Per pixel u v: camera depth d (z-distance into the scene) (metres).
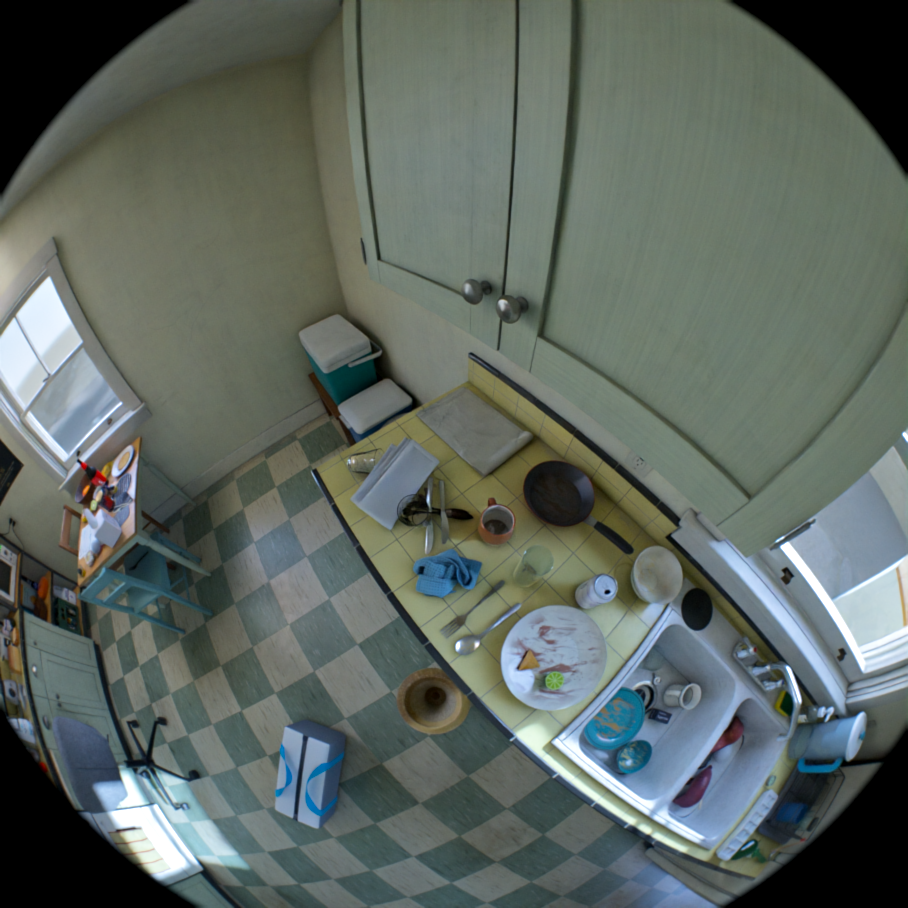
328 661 1.228
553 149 0.166
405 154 0.293
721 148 0.073
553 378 0.347
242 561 1.522
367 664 1.238
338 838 0.536
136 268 0.702
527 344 0.350
